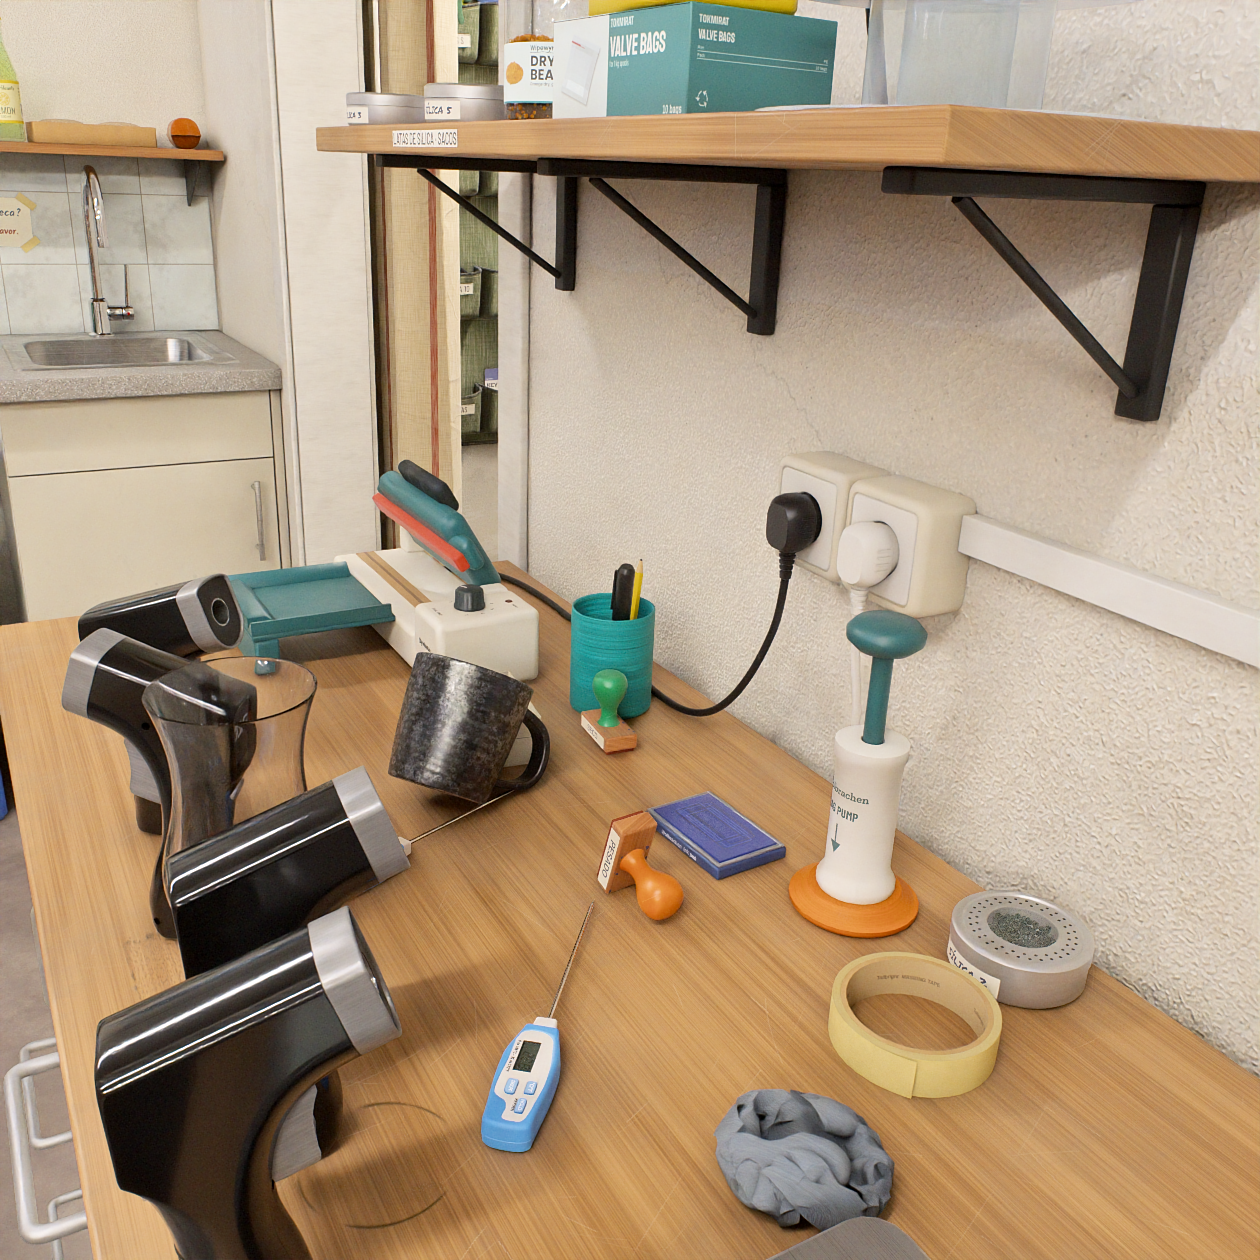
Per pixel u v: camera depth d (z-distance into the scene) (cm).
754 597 105.4
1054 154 48.9
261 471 242.9
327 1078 54.6
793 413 96.7
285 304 226.3
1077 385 72.1
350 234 227.4
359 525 247.8
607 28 71.6
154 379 223.2
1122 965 75.5
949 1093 61.0
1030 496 76.5
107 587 235.2
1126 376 65.8
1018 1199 55.0
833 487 86.4
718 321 104.1
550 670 111.0
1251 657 63.0
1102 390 70.6
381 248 240.5
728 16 66.4
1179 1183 56.3
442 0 214.1
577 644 100.2
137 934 71.1
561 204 122.8
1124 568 70.0
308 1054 40.6
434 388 240.8
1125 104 66.6
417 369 238.6
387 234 234.9
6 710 98.6
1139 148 51.2
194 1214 41.2
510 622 103.8
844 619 94.8
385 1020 41.2
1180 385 66.1
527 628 104.9
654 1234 52.4
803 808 88.5
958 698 84.9
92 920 72.2
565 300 128.5
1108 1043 65.4
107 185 260.5
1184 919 71.0
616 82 71.8
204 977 41.5
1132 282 67.8
